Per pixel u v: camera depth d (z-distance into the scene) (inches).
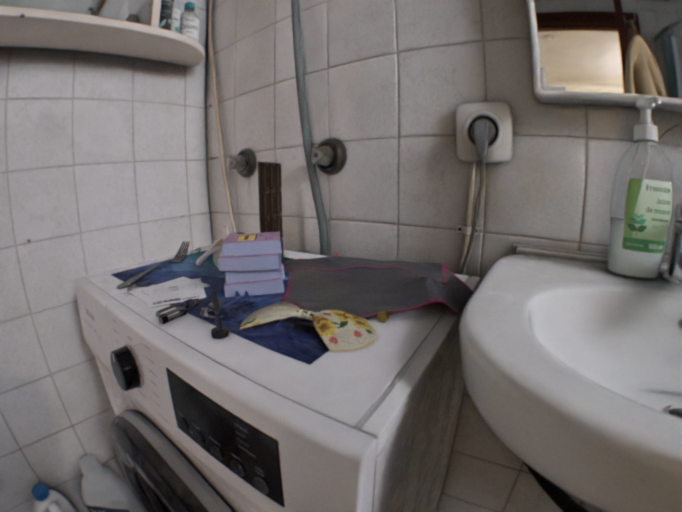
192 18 25.12
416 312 13.56
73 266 22.72
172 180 30.30
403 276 16.37
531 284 11.83
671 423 3.71
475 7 15.72
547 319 11.21
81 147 21.91
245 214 31.29
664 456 3.22
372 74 20.70
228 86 29.35
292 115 25.42
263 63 26.11
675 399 8.78
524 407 5.67
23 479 17.18
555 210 16.12
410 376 9.00
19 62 15.42
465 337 8.38
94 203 23.79
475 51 16.53
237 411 8.29
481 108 16.81
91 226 23.83
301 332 11.81
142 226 28.20
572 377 5.74
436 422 14.48
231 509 12.05
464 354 8.35
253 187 29.77
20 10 11.12
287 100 25.41
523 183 16.89
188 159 31.48
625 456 3.75
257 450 8.03
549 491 17.25
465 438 22.12
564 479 4.86
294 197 27.05
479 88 17.02
